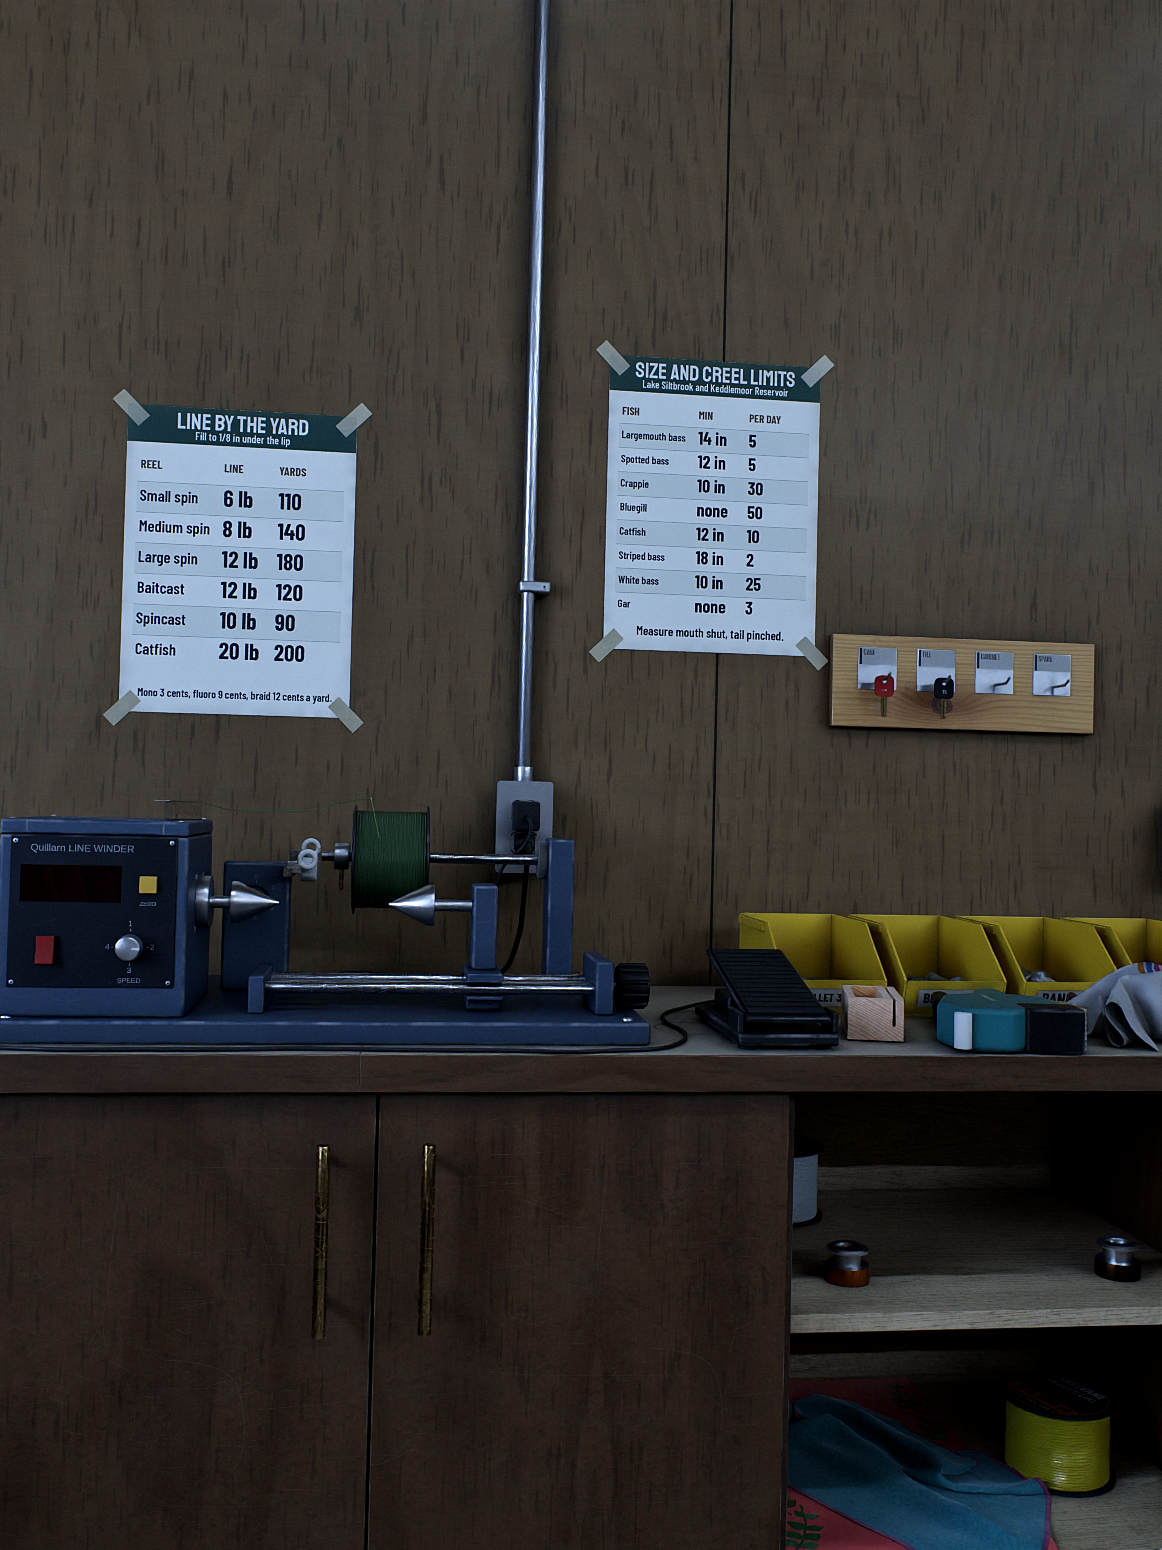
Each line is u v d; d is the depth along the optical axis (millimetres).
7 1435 1242
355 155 1781
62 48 1738
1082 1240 1628
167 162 1751
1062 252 1899
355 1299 1283
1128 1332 1657
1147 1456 1609
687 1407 1319
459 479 1790
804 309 1851
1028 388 1889
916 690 1844
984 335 1882
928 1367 1833
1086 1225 1688
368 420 1777
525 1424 1300
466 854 1609
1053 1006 1376
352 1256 1283
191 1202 1266
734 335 1839
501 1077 1285
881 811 1852
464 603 1788
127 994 1306
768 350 1844
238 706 1749
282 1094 1278
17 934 1293
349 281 1777
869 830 1849
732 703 1829
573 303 1813
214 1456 1264
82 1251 1253
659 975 1810
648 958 1809
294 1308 1276
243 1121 1273
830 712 1835
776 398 1843
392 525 1778
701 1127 1326
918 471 1867
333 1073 1266
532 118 1810
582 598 1807
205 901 1369
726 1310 1326
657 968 1810
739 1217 1329
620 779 1809
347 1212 1283
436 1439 1290
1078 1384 1600
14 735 1715
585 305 1815
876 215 1866
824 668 1846
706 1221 1325
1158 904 1898
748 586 1834
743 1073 1314
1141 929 1817
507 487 1797
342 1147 1284
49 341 1729
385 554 1776
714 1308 1324
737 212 1842
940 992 1562
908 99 1875
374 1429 1283
